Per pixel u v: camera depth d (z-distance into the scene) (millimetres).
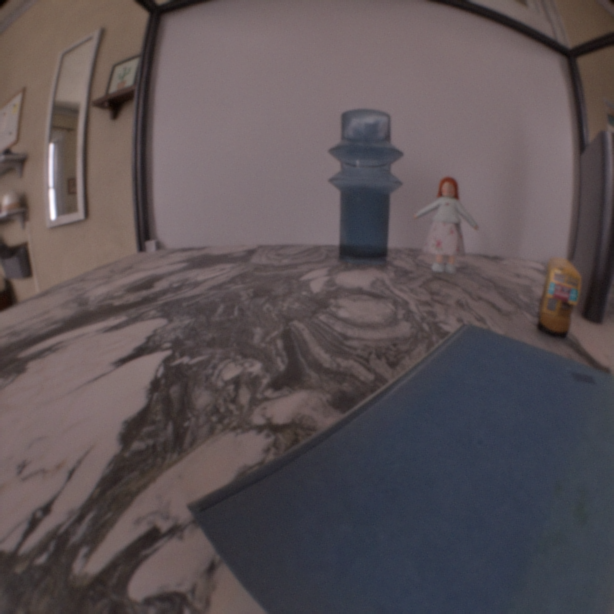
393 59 466
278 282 343
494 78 449
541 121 473
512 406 94
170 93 510
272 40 458
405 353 182
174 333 208
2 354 150
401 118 526
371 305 269
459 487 64
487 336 156
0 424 85
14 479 60
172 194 612
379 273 391
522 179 547
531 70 412
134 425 112
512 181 554
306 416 128
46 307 265
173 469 93
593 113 730
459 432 86
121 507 71
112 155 981
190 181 600
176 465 95
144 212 618
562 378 106
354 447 84
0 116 755
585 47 249
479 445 78
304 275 375
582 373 107
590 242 232
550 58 373
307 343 197
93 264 1182
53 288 352
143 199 597
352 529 56
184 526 70
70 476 76
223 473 94
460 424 90
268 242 651
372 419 96
